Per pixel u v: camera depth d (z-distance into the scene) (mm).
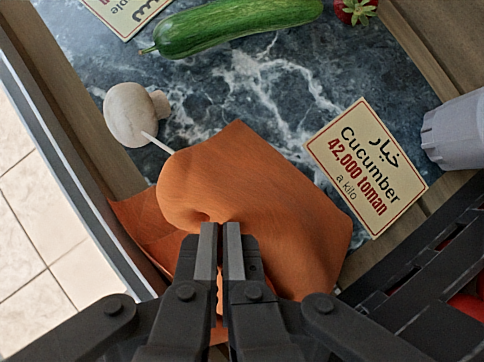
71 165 169
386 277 185
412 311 140
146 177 207
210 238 97
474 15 226
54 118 186
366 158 211
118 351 59
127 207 204
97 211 165
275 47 216
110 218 175
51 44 212
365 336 57
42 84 204
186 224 117
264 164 178
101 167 208
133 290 164
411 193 211
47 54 211
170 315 62
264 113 212
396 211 209
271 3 183
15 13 213
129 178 208
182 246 97
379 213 209
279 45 216
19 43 209
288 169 185
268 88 214
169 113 198
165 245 191
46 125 168
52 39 212
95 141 209
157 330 57
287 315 69
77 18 212
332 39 218
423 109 217
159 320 60
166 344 54
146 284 164
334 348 57
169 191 124
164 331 57
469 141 155
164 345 53
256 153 182
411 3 225
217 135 178
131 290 163
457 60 223
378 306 163
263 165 177
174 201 119
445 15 225
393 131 215
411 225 213
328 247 175
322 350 63
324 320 62
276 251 138
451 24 225
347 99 215
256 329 59
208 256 87
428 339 118
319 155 210
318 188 192
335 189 211
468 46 224
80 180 169
